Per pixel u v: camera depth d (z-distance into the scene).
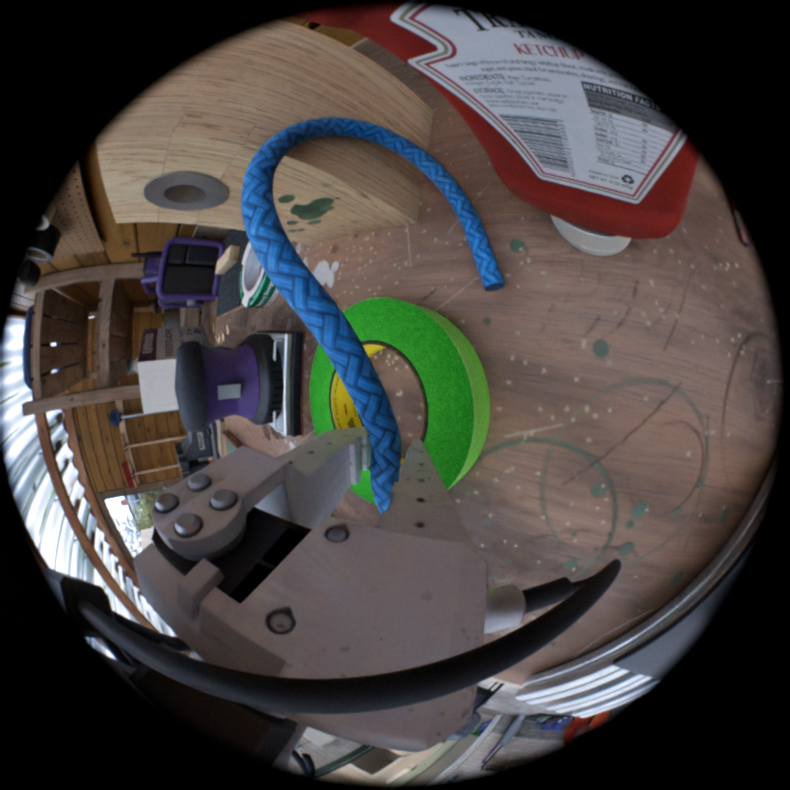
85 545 0.513
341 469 0.090
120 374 0.774
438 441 0.129
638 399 0.082
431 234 0.143
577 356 0.102
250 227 0.058
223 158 0.060
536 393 0.118
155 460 1.625
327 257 0.208
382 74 0.068
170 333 0.492
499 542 0.135
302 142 0.068
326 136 0.077
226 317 0.424
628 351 0.083
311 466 0.073
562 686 0.057
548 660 0.097
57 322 0.296
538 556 0.118
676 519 0.060
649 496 0.075
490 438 0.136
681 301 0.057
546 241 0.101
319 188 0.106
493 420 0.134
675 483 0.064
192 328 0.563
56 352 0.322
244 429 0.391
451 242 0.135
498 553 0.135
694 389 0.057
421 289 0.153
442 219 0.136
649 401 0.078
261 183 0.055
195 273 0.408
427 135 0.123
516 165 0.053
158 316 1.501
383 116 0.091
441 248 0.140
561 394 0.109
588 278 0.091
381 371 0.181
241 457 0.056
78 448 0.883
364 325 0.153
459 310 0.139
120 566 1.042
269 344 0.233
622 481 0.088
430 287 0.149
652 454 0.076
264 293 0.256
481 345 0.134
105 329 0.429
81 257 0.210
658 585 0.056
